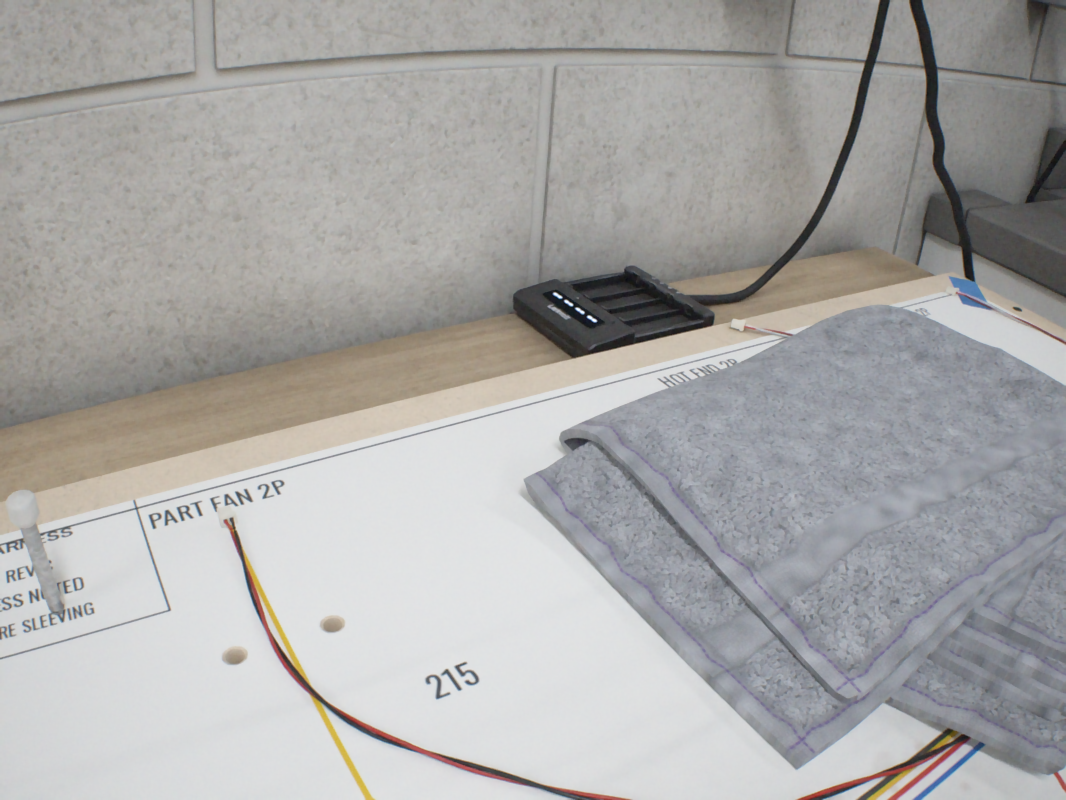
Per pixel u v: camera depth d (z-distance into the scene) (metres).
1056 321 0.672
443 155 0.480
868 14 0.600
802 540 0.290
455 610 0.292
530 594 0.301
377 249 0.488
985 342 0.516
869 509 0.299
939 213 0.749
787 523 0.295
